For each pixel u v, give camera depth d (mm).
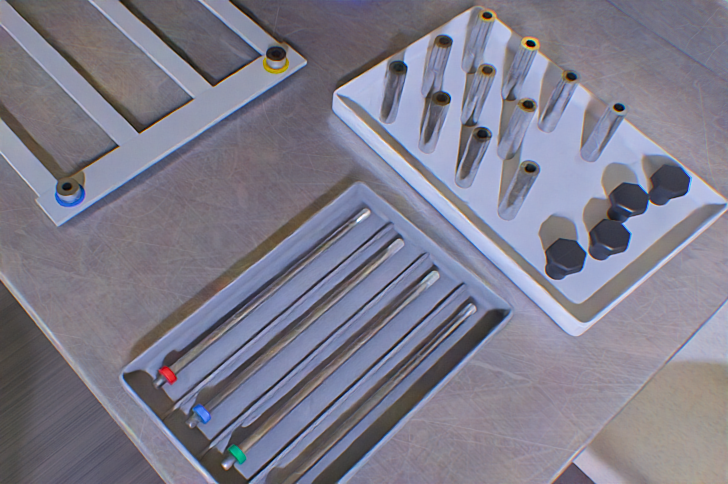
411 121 672
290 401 537
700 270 611
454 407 552
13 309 1535
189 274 600
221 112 661
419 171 646
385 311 583
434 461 533
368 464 532
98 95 667
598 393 560
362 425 541
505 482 528
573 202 634
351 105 679
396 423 541
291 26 729
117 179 625
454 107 680
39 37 698
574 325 566
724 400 993
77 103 679
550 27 735
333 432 538
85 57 705
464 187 638
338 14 737
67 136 661
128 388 531
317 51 714
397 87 628
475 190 638
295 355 565
